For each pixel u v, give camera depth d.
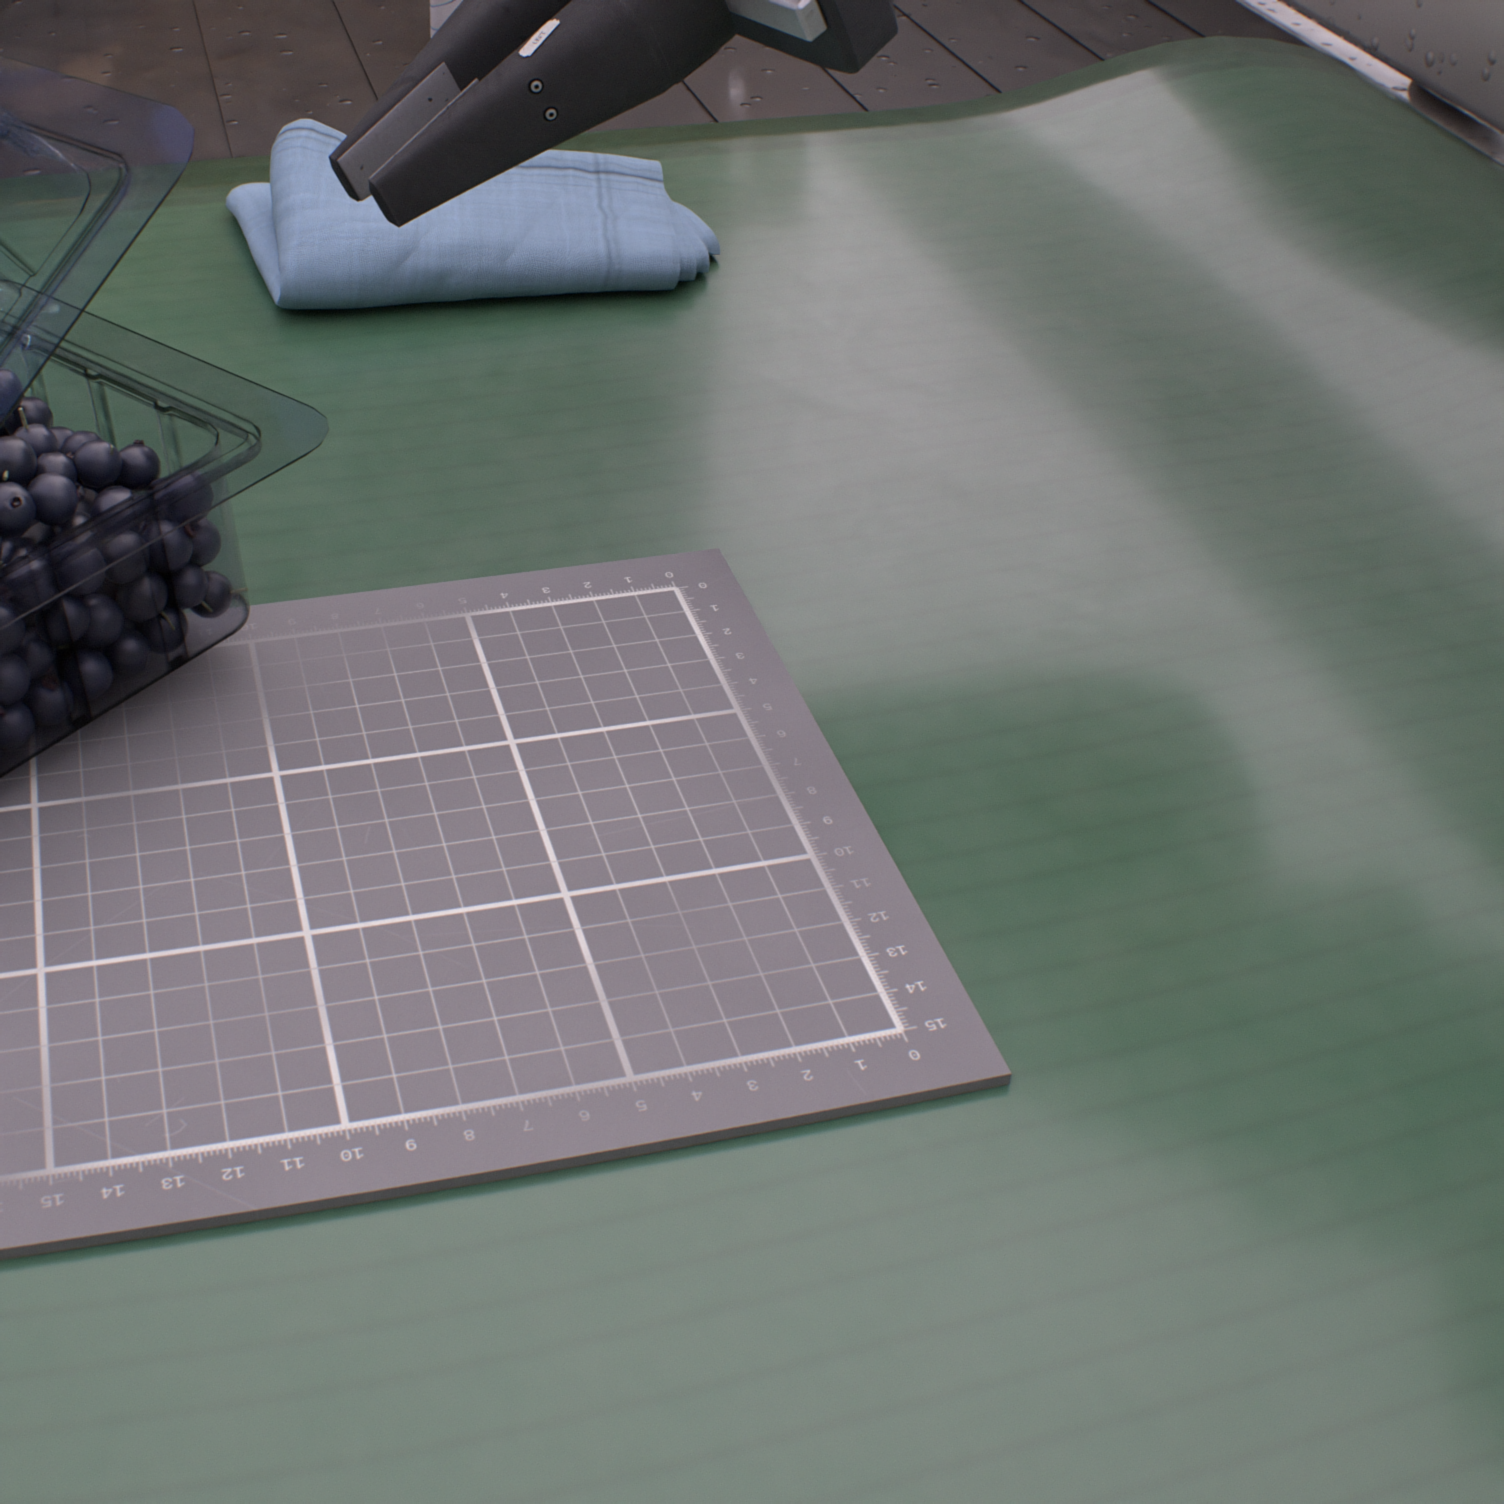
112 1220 0.329
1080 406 0.580
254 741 0.441
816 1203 0.338
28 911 0.393
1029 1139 0.350
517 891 0.401
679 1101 0.354
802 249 0.671
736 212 0.697
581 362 0.601
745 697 0.456
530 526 0.523
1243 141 0.720
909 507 0.532
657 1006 0.374
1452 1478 0.291
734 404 0.580
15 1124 0.346
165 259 0.661
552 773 0.433
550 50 0.460
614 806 0.424
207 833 0.414
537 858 0.409
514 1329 0.316
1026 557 0.512
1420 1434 0.298
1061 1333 0.315
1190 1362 0.310
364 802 0.424
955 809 0.428
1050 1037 0.371
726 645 0.474
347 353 0.604
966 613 0.491
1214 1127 0.352
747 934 0.391
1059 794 0.432
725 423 0.570
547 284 0.629
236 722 0.446
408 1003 0.374
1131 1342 0.314
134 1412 0.301
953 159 0.741
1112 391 0.588
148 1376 0.307
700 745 0.441
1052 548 0.515
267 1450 0.296
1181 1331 0.315
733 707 0.453
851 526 0.524
